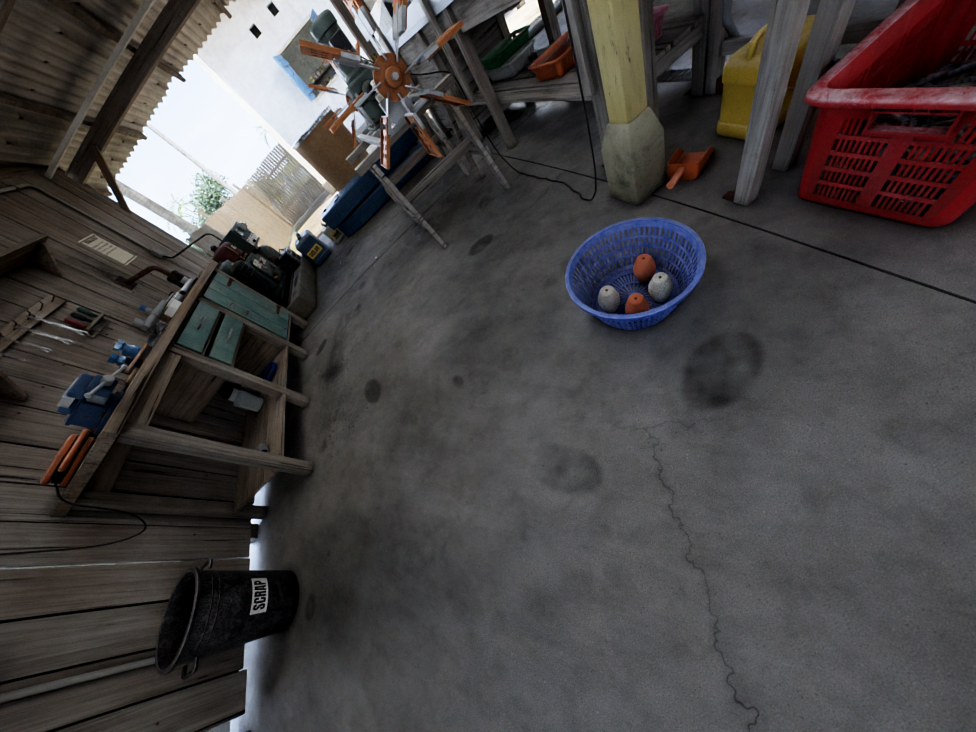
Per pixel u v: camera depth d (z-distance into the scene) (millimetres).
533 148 1714
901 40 545
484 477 946
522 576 748
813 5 1007
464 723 653
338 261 2810
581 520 735
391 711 756
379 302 1882
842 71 532
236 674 1061
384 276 2020
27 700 673
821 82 540
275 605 1066
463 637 752
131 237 2113
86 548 962
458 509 944
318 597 1100
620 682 544
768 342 661
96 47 1621
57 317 1356
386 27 2297
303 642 1040
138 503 1132
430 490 1037
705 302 789
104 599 917
